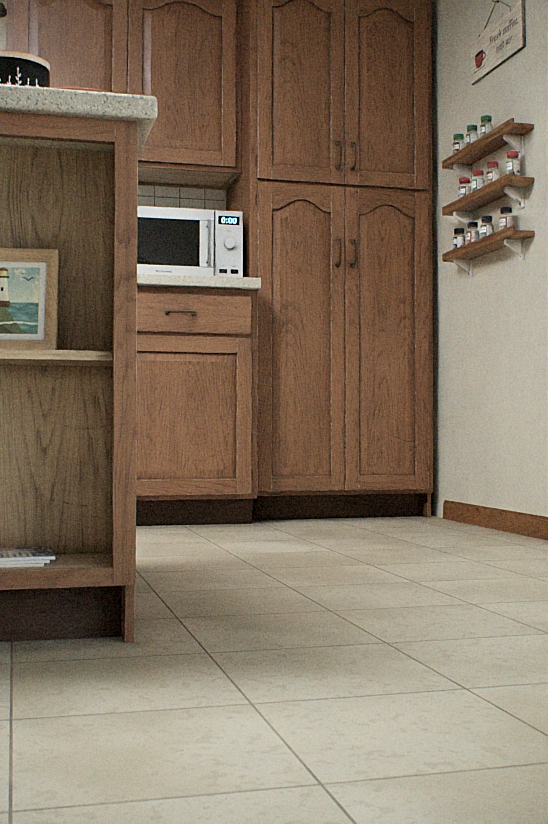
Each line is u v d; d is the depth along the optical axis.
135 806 0.945
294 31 3.896
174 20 3.925
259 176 3.847
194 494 3.625
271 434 3.840
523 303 3.391
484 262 3.675
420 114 4.019
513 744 1.133
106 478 1.842
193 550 2.938
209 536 3.319
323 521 3.861
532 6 3.337
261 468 3.827
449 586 2.273
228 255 3.831
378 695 1.343
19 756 1.088
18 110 1.611
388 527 3.630
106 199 1.852
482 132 3.547
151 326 3.597
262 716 1.244
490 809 0.938
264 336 3.840
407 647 1.639
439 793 0.980
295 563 2.659
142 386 3.586
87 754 1.096
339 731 1.183
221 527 3.621
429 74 4.055
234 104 3.977
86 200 1.843
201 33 3.951
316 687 1.385
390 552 2.897
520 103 3.416
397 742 1.141
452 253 3.749
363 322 3.947
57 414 1.823
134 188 1.665
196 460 3.630
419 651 1.609
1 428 1.798
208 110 3.953
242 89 4.000
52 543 1.816
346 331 3.923
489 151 3.592
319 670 1.482
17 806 0.943
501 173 3.549
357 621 1.860
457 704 1.299
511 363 3.471
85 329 1.838
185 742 1.140
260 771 1.044
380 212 3.973
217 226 3.822
